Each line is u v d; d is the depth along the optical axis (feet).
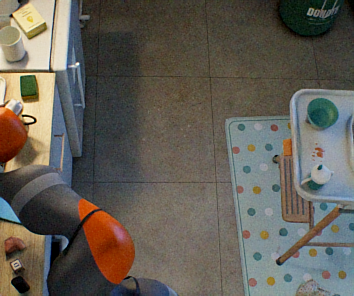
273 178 9.791
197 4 11.178
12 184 4.284
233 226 9.412
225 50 10.783
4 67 7.131
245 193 9.649
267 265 9.174
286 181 8.633
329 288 9.078
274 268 9.161
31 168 4.328
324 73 10.728
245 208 9.542
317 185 6.898
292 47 10.916
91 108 10.112
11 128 4.421
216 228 9.380
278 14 11.214
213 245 9.262
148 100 10.248
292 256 9.259
